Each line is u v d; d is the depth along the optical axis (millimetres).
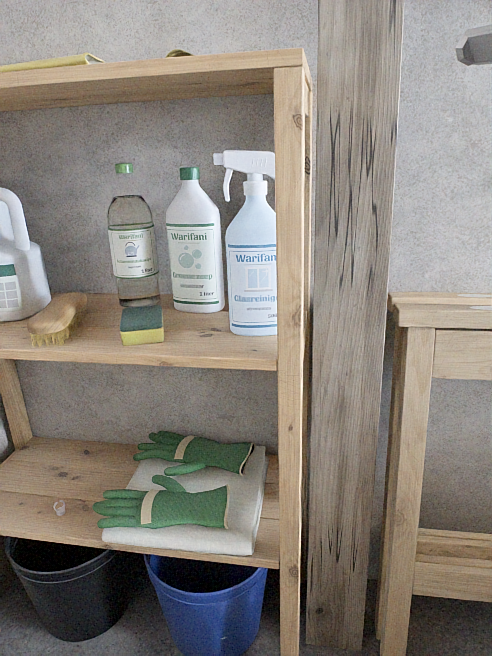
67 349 715
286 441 698
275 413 1032
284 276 606
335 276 770
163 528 838
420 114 773
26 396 1134
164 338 742
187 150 859
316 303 788
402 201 828
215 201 884
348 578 941
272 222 677
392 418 894
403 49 743
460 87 749
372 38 662
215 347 701
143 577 1192
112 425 1122
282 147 549
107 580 996
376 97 683
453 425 970
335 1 656
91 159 895
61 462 1069
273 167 658
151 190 897
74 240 962
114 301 933
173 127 848
